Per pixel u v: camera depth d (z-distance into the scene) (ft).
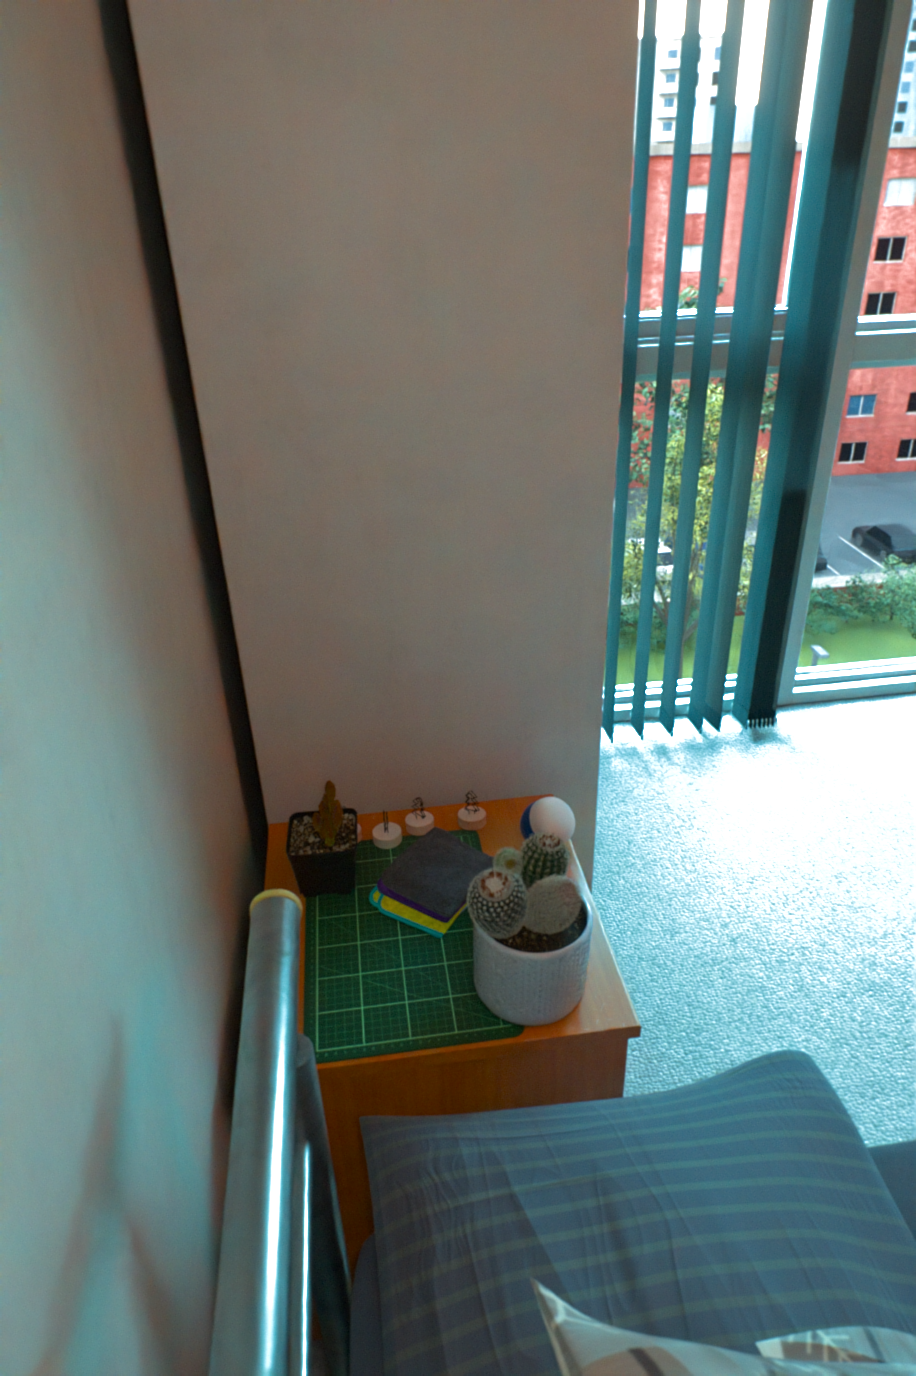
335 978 3.466
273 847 4.163
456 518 3.840
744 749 7.921
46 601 1.903
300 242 3.254
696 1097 2.817
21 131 2.026
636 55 3.115
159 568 3.032
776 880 6.472
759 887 6.415
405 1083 3.246
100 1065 1.969
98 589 2.294
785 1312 2.114
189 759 3.232
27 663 1.762
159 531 3.086
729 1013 5.476
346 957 3.557
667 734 8.164
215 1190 2.997
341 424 3.585
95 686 2.191
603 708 8.097
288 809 4.452
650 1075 5.120
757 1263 2.217
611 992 3.378
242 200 3.166
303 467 3.647
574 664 4.270
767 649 7.694
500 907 3.028
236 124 3.055
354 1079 3.198
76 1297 1.710
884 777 7.505
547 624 4.147
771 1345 2.041
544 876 3.212
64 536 2.062
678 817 7.126
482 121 3.148
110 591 2.403
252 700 4.131
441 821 4.293
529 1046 3.219
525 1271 2.242
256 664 4.045
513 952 3.068
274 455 3.608
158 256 3.543
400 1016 3.301
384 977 3.463
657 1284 2.168
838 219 6.113
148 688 2.722
